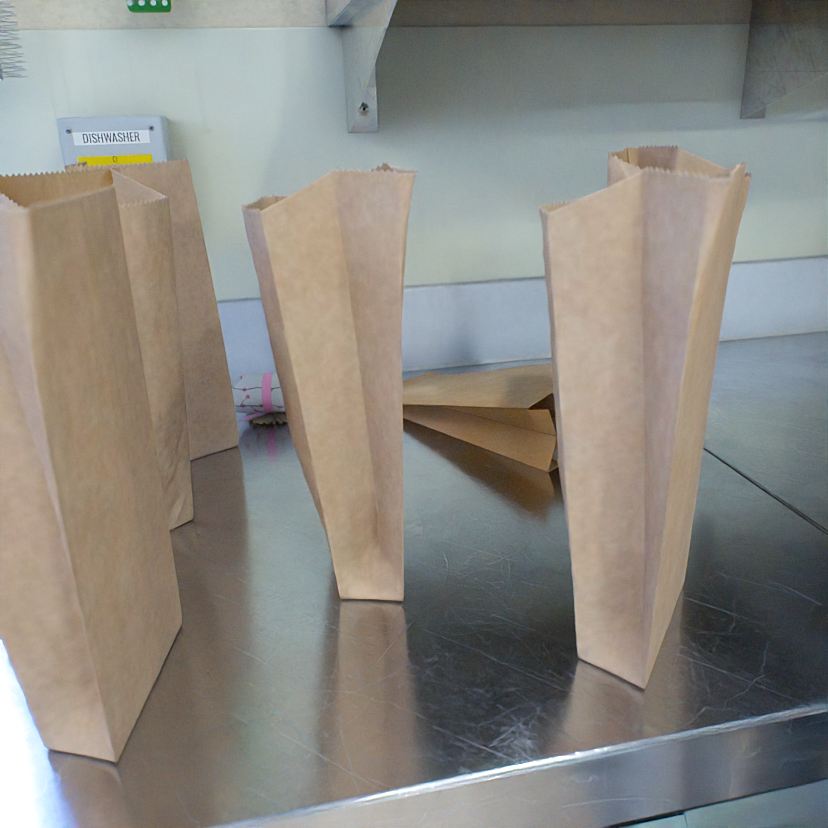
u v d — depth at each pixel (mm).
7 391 346
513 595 522
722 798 426
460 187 933
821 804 450
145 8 754
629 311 388
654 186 358
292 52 843
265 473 716
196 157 859
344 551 517
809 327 1105
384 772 384
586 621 452
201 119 847
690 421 394
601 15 902
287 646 479
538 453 712
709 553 564
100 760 397
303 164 886
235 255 904
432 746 399
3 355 341
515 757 391
